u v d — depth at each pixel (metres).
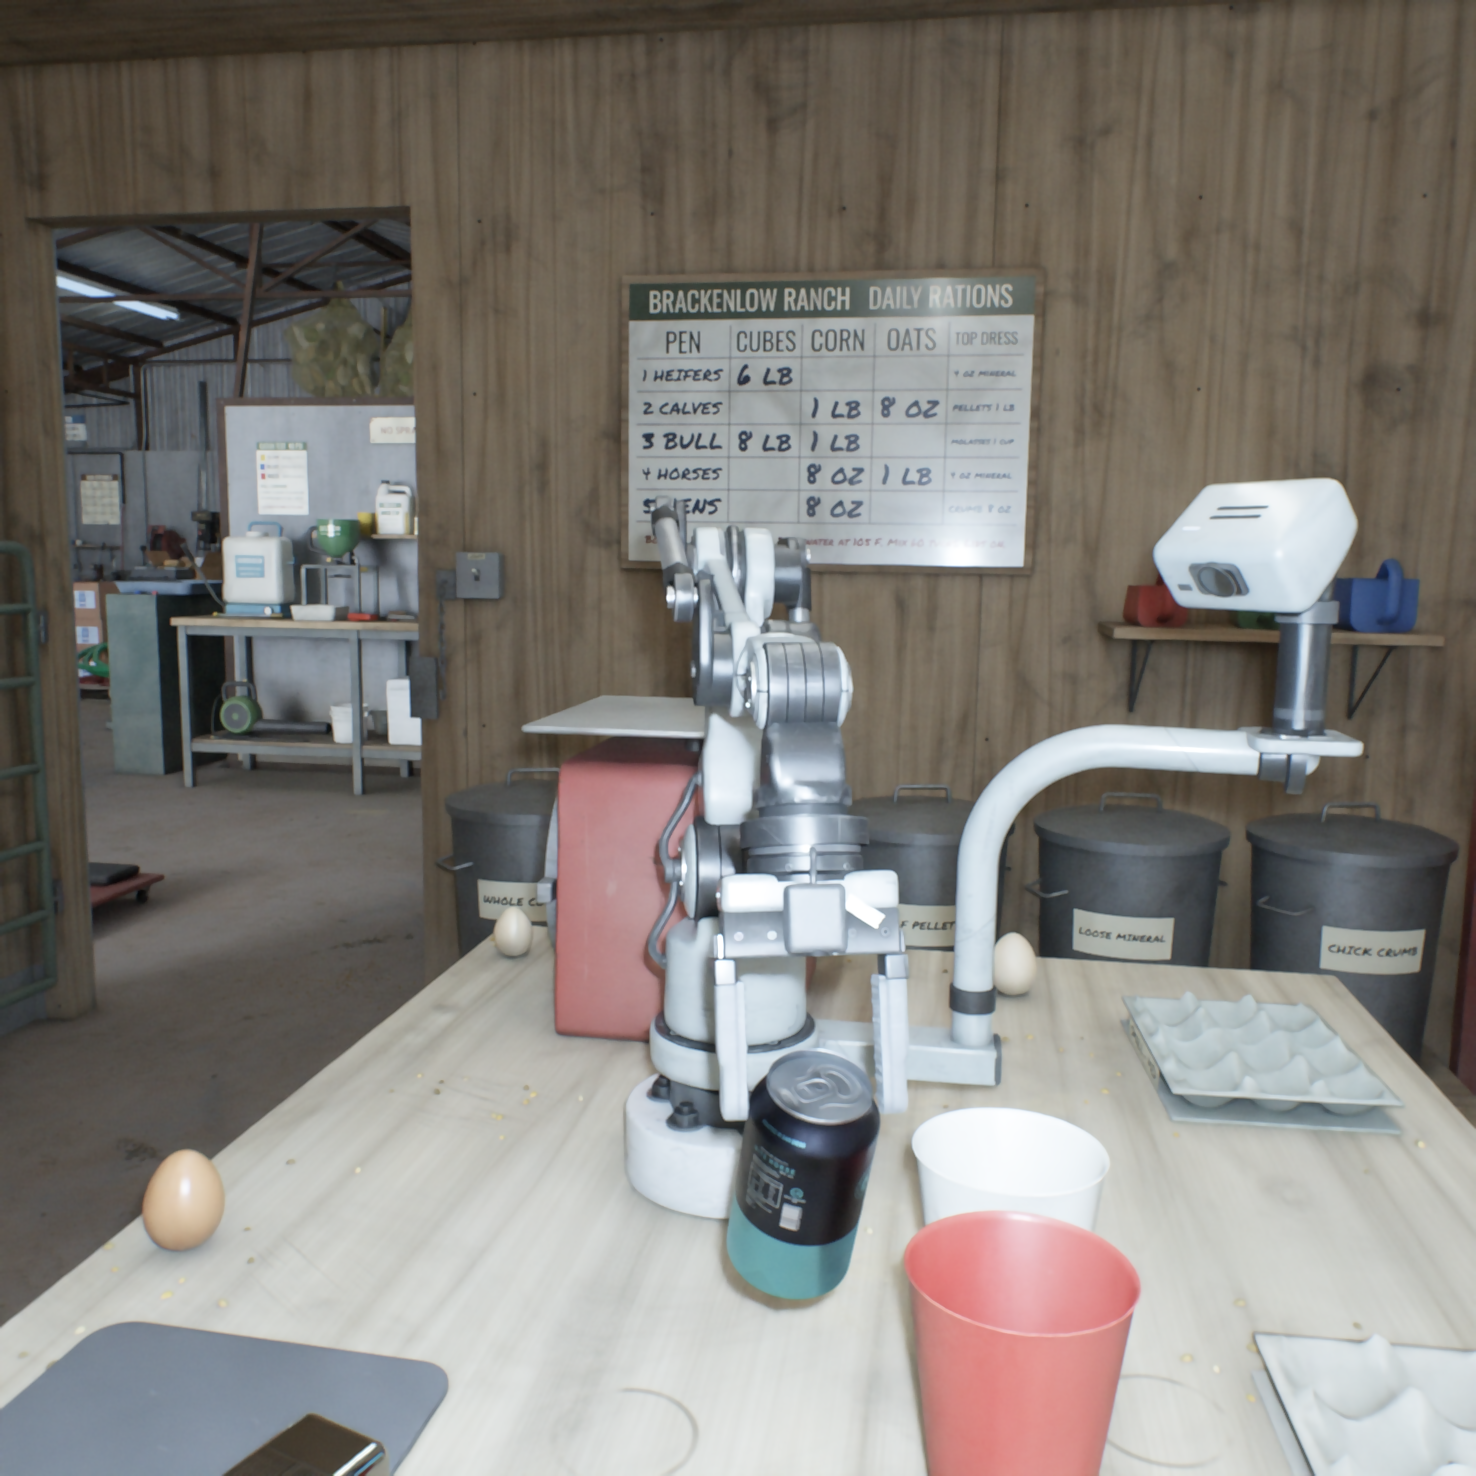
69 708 3.410
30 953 3.441
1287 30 2.676
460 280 3.028
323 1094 0.983
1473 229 2.668
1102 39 2.735
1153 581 2.860
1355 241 2.707
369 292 11.186
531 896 2.759
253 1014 3.532
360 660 6.691
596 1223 0.798
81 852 3.478
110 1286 0.722
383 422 7.127
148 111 3.096
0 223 3.194
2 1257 2.303
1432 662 2.788
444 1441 0.600
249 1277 0.733
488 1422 0.613
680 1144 0.804
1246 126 2.712
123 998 3.643
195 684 7.549
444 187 3.003
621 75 2.906
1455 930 2.852
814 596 2.987
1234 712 2.868
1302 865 2.526
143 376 15.546
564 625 3.093
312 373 12.964
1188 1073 1.002
